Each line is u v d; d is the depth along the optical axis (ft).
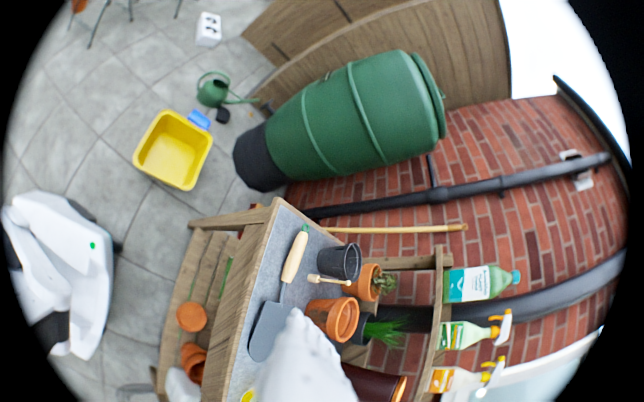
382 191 3.220
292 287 1.160
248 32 4.155
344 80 2.116
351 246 1.450
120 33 1.168
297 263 1.111
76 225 0.680
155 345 1.556
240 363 0.679
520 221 1.366
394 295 2.098
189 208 2.942
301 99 2.561
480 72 2.217
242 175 3.982
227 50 3.914
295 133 2.708
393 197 2.709
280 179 3.848
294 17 3.732
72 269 0.553
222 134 3.760
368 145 2.325
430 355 0.827
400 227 2.631
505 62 1.651
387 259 1.908
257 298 0.921
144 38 1.787
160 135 2.529
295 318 0.440
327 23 3.883
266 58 5.206
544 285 0.713
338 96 2.168
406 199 2.547
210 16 2.926
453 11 1.444
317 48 3.032
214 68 3.583
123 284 1.548
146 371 1.086
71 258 0.528
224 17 3.709
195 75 3.144
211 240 2.478
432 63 2.606
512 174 1.531
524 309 0.672
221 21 3.631
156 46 2.130
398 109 1.866
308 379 0.193
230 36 3.977
